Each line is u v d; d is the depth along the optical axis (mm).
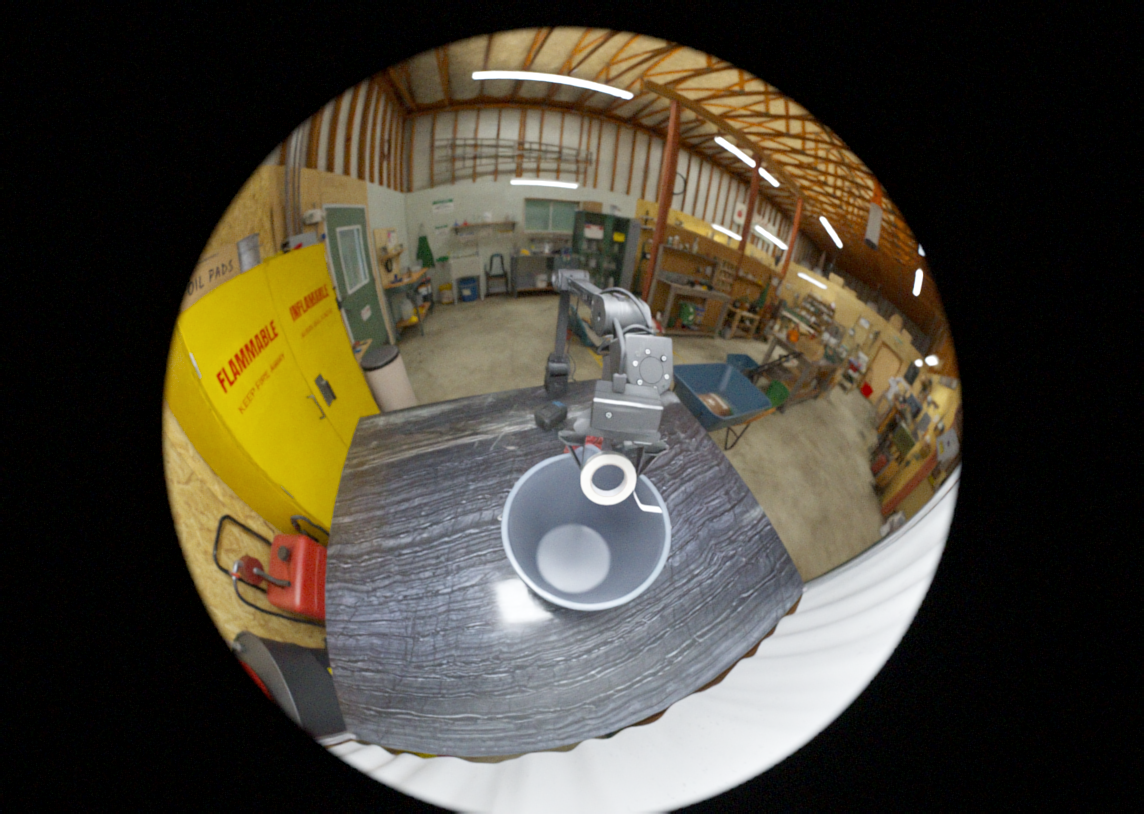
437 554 575
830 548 1200
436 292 4311
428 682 319
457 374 2539
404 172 2289
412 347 2975
